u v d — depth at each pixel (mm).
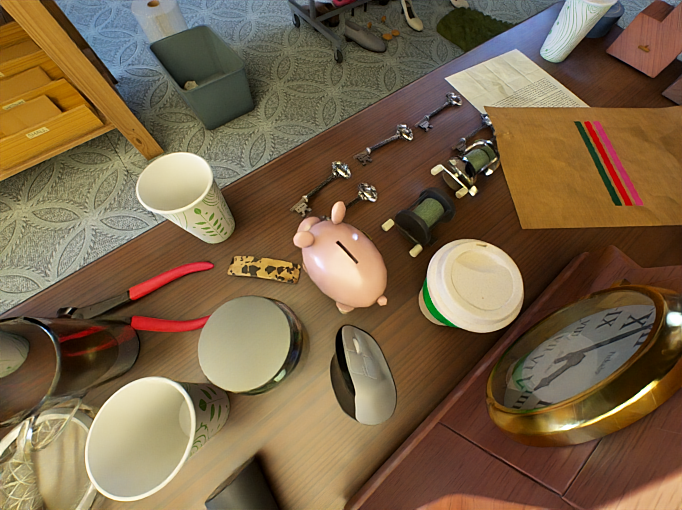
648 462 109
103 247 1152
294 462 288
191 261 371
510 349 256
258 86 1564
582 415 138
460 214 414
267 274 352
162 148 1368
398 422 305
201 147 1378
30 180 1271
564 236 405
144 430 248
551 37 541
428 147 464
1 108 989
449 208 354
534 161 457
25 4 762
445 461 213
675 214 425
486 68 550
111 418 217
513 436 172
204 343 226
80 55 912
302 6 1828
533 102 515
